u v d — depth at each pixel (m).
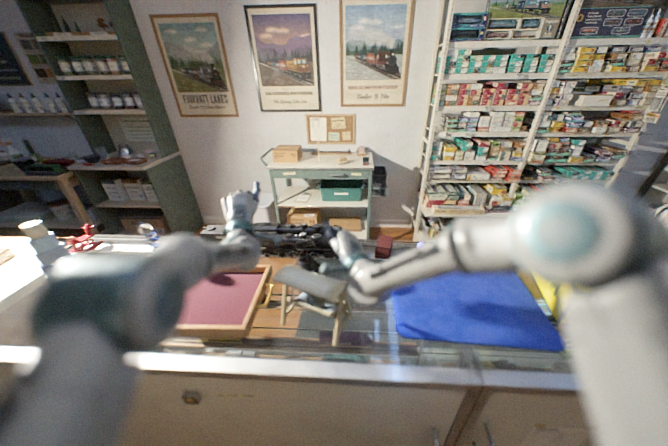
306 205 2.261
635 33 1.707
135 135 2.491
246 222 0.615
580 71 1.796
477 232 0.292
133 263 0.223
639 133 1.973
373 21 1.958
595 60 1.764
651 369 0.164
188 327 0.617
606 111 2.185
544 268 0.215
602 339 0.186
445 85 1.919
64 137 2.567
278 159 2.170
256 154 2.547
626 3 1.635
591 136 2.037
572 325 0.203
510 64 1.830
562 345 0.596
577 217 0.198
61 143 2.601
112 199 2.466
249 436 0.741
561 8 1.684
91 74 2.058
